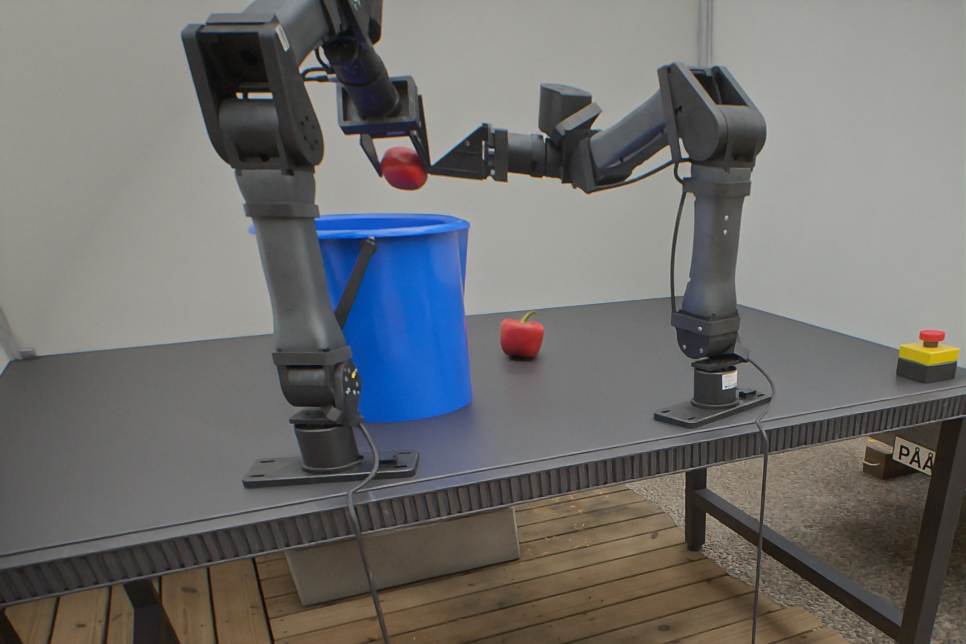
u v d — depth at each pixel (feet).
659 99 3.167
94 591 7.159
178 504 2.825
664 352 4.816
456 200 5.381
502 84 5.160
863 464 9.649
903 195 4.509
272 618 6.778
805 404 3.881
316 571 6.769
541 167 3.753
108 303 4.772
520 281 5.861
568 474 3.222
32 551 2.527
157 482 3.005
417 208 5.295
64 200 4.441
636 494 9.088
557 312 5.914
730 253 3.369
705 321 3.482
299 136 2.500
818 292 5.374
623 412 3.765
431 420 3.658
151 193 4.604
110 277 4.713
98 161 4.425
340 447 2.971
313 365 2.851
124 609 6.886
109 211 4.557
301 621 6.710
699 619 6.736
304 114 2.526
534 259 5.828
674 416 3.607
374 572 7.027
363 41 2.982
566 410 3.792
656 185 5.974
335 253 3.168
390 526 2.964
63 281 4.620
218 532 2.681
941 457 4.598
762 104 5.309
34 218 4.421
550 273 5.936
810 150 5.045
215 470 3.112
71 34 4.123
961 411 4.146
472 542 7.336
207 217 4.786
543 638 6.483
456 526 7.174
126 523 2.687
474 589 7.181
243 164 2.527
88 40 4.164
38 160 4.308
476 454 3.266
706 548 7.876
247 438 3.441
